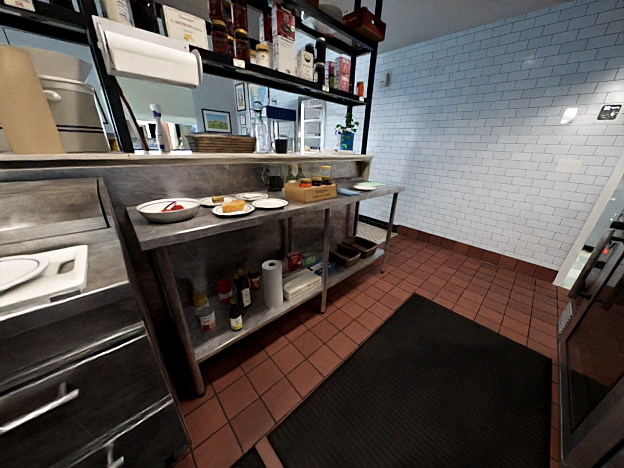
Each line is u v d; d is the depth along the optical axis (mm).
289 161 1441
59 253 515
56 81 789
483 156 2302
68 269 477
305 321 1567
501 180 2243
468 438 948
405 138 2843
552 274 2133
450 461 874
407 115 2755
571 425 741
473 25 2068
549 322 1646
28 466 438
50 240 534
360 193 1492
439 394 1119
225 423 976
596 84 1674
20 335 385
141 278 1137
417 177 2856
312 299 1795
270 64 1382
